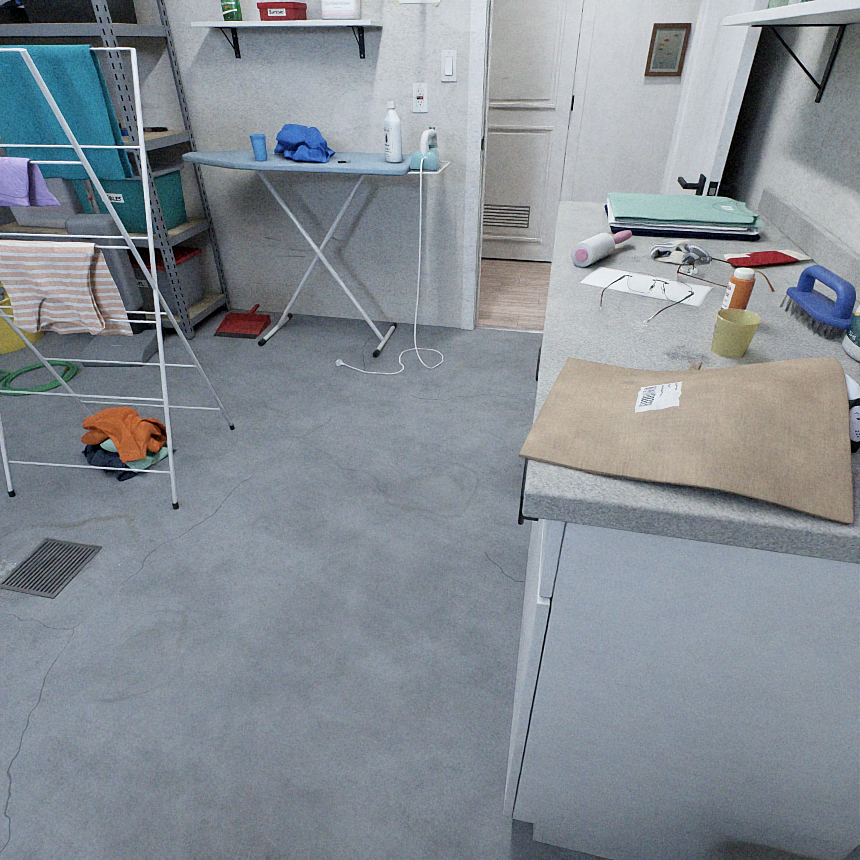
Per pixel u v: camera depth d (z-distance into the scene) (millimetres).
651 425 650
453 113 2526
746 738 776
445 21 2342
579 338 913
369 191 2796
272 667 1413
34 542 1772
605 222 1507
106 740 1266
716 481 585
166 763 1225
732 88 1580
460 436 2245
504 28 3302
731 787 851
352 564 1693
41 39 2720
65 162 1394
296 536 1790
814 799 823
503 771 1210
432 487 1987
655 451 623
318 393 2525
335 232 2951
